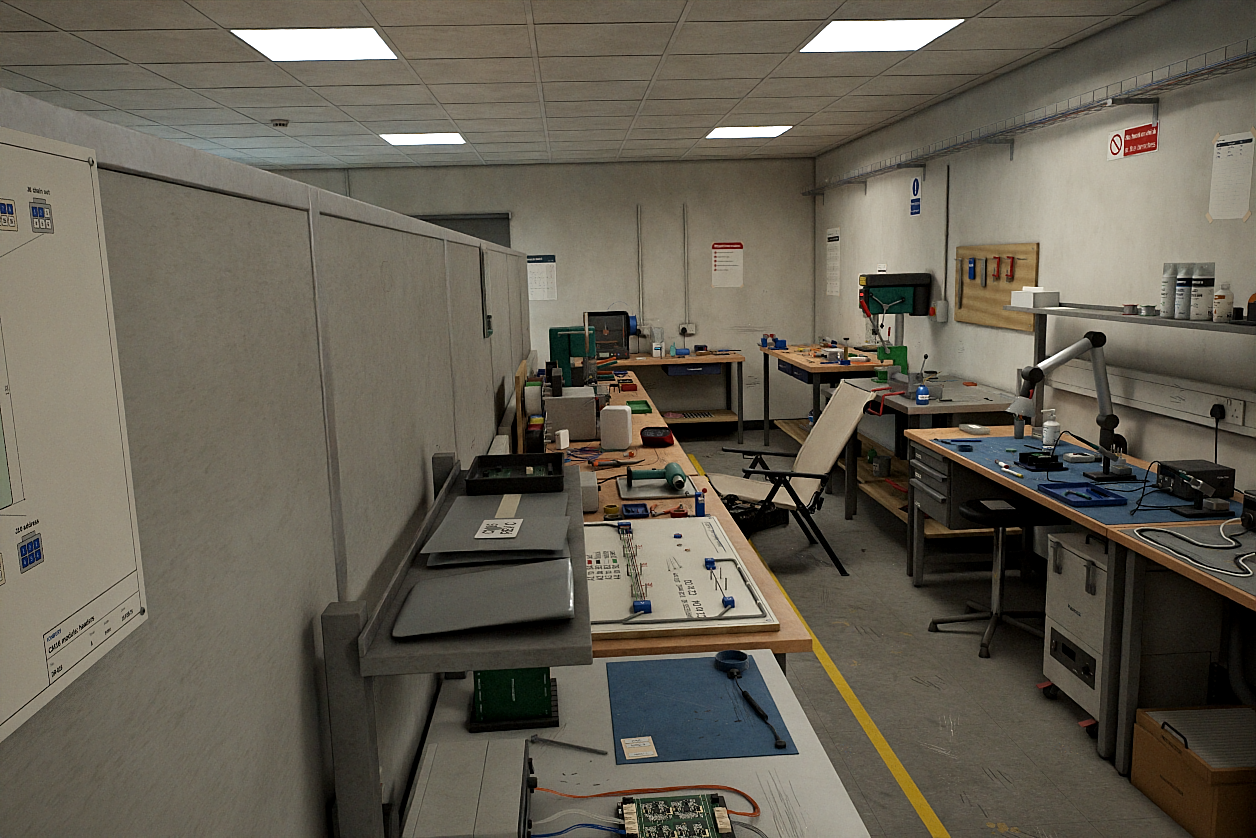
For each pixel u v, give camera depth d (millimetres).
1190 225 3637
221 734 755
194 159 734
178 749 674
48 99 5030
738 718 1678
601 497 3311
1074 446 4181
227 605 778
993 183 5287
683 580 2367
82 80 4573
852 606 4549
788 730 1634
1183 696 3208
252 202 879
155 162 663
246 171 853
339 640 991
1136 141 3954
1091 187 4308
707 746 1584
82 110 5386
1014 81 4998
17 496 479
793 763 1527
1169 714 2919
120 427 591
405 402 1651
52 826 511
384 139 6919
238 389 823
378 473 1400
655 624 2084
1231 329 3046
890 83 5274
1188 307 3351
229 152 7402
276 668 897
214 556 754
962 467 4253
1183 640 3175
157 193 674
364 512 1297
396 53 4186
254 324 872
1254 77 3273
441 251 2208
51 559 508
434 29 3798
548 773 1518
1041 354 4629
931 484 4458
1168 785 2791
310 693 1006
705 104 5793
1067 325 4560
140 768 615
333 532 1125
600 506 3188
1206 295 3260
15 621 473
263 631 864
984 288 5410
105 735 572
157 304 667
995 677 3743
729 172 8956
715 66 4673
